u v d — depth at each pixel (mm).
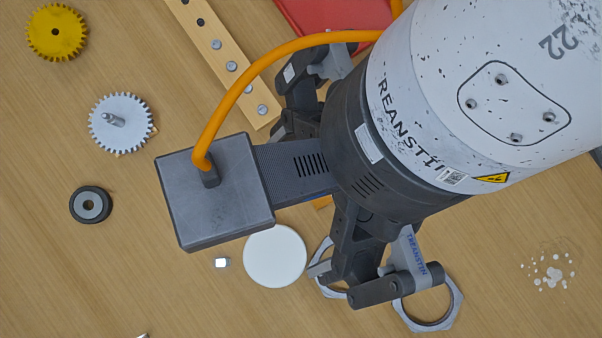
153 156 621
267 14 625
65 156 621
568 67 198
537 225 619
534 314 617
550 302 617
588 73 196
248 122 622
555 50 197
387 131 272
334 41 298
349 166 308
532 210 620
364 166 299
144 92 623
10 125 622
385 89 266
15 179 620
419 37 245
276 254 590
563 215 619
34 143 621
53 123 622
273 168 321
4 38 625
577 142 229
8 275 618
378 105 272
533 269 618
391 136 271
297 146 330
